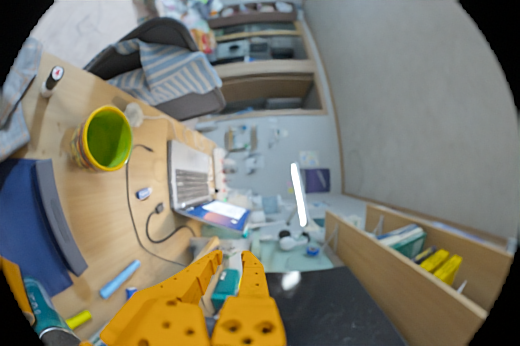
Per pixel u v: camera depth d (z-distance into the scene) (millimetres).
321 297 272
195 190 557
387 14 454
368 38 892
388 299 236
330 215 750
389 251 292
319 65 2177
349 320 183
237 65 2236
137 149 280
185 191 478
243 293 59
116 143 180
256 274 75
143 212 289
